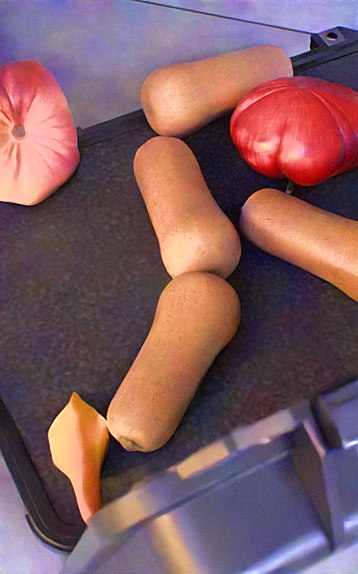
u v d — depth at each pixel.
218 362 0.691
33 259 0.733
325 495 0.301
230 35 1.053
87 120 0.977
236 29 1.059
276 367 0.691
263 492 0.312
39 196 0.736
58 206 0.762
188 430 0.661
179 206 0.703
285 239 0.705
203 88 0.769
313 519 0.312
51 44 1.035
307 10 1.080
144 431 0.615
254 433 0.290
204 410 0.670
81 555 0.406
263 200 0.714
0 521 0.746
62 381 0.678
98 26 1.053
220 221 0.692
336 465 0.319
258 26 1.063
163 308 0.660
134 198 0.769
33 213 0.757
